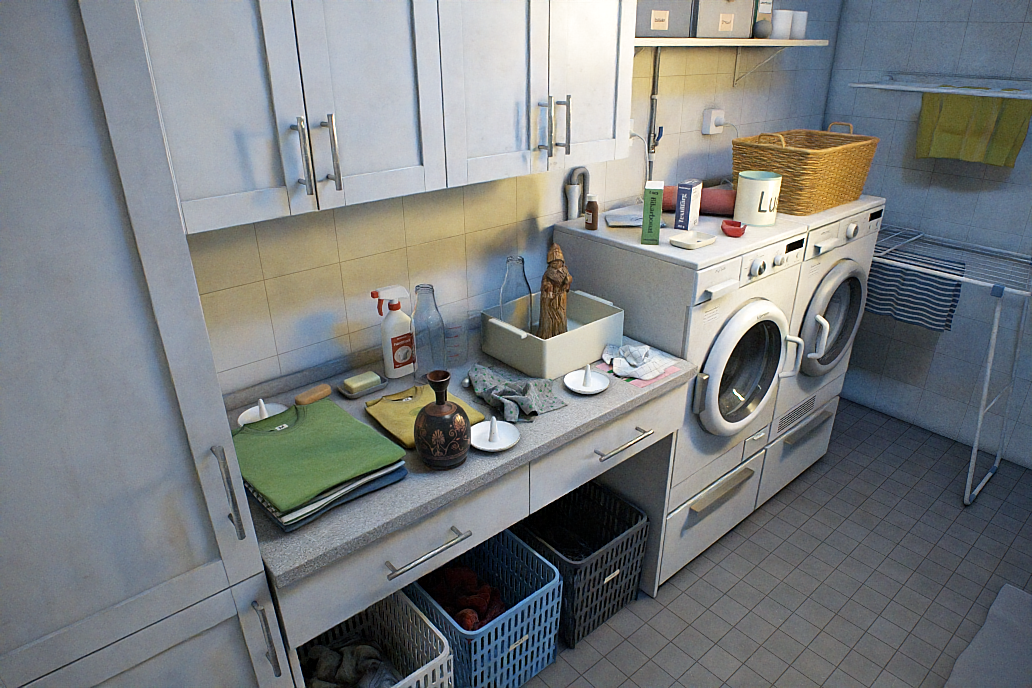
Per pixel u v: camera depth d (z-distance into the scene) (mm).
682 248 1821
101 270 804
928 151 2588
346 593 1244
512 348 1756
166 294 857
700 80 2375
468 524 1412
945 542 2410
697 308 1775
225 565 1050
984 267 2733
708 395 1902
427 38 1269
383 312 1808
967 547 2383
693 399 1926
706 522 2284
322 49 1145
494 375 1673
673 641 2037
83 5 697
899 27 2712
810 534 2469
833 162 2132
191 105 1046
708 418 1952
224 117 1084
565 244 2064
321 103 1176
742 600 2182
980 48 2515
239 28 1054
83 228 776
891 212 2961
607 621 2113
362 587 1267
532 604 1758
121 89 748
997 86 2492
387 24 1215
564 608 1971
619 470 2141
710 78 2410
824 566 2316
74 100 728
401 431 1466
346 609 1258
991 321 2771
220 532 1024
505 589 2244
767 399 2149
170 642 1028
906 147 2833
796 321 2224
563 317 1830
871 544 2412
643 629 2081
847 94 2956
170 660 1047
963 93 2215
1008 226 2622
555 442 1477
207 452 967
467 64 1355
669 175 2437
